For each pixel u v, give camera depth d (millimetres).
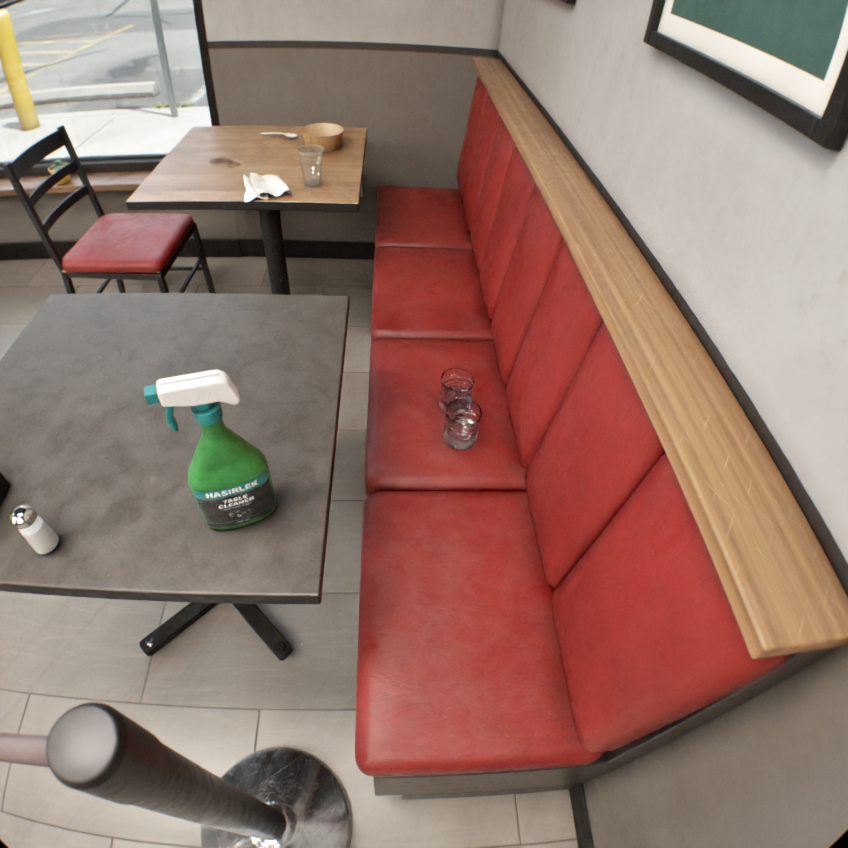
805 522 498
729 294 643
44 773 1050
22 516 629
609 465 757
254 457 673
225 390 580
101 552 695
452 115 2211
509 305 1286
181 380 561
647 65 830
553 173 1101
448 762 788
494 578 1007
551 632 940
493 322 1452
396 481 1169
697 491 522
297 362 996
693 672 534
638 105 872
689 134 719
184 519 743
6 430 833
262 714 1207
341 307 1131
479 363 1458
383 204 2149
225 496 678
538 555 1051
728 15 584
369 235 2609
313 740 1176
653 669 598
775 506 511
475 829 1062
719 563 478
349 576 1479
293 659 1307
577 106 1168
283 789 1062
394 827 1058
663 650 582
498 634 930
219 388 575
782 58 501
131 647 1289
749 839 524
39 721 1132
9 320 2208
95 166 2288
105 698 1193
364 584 996
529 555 1048
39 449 810
